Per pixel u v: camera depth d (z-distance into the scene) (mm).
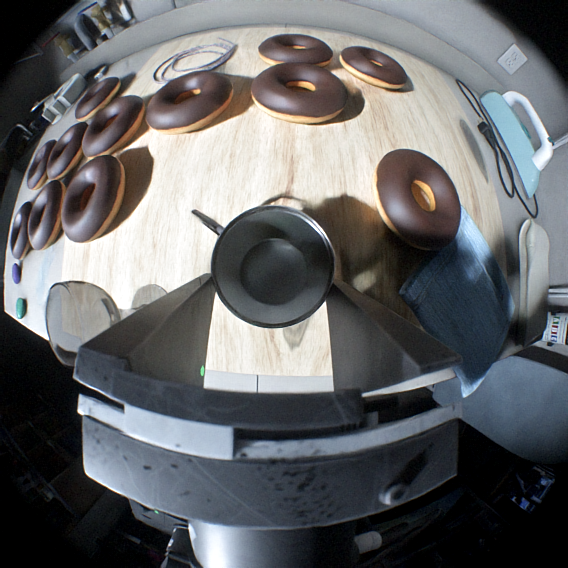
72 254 171
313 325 178
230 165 181
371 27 173
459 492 822
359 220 183
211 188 180
